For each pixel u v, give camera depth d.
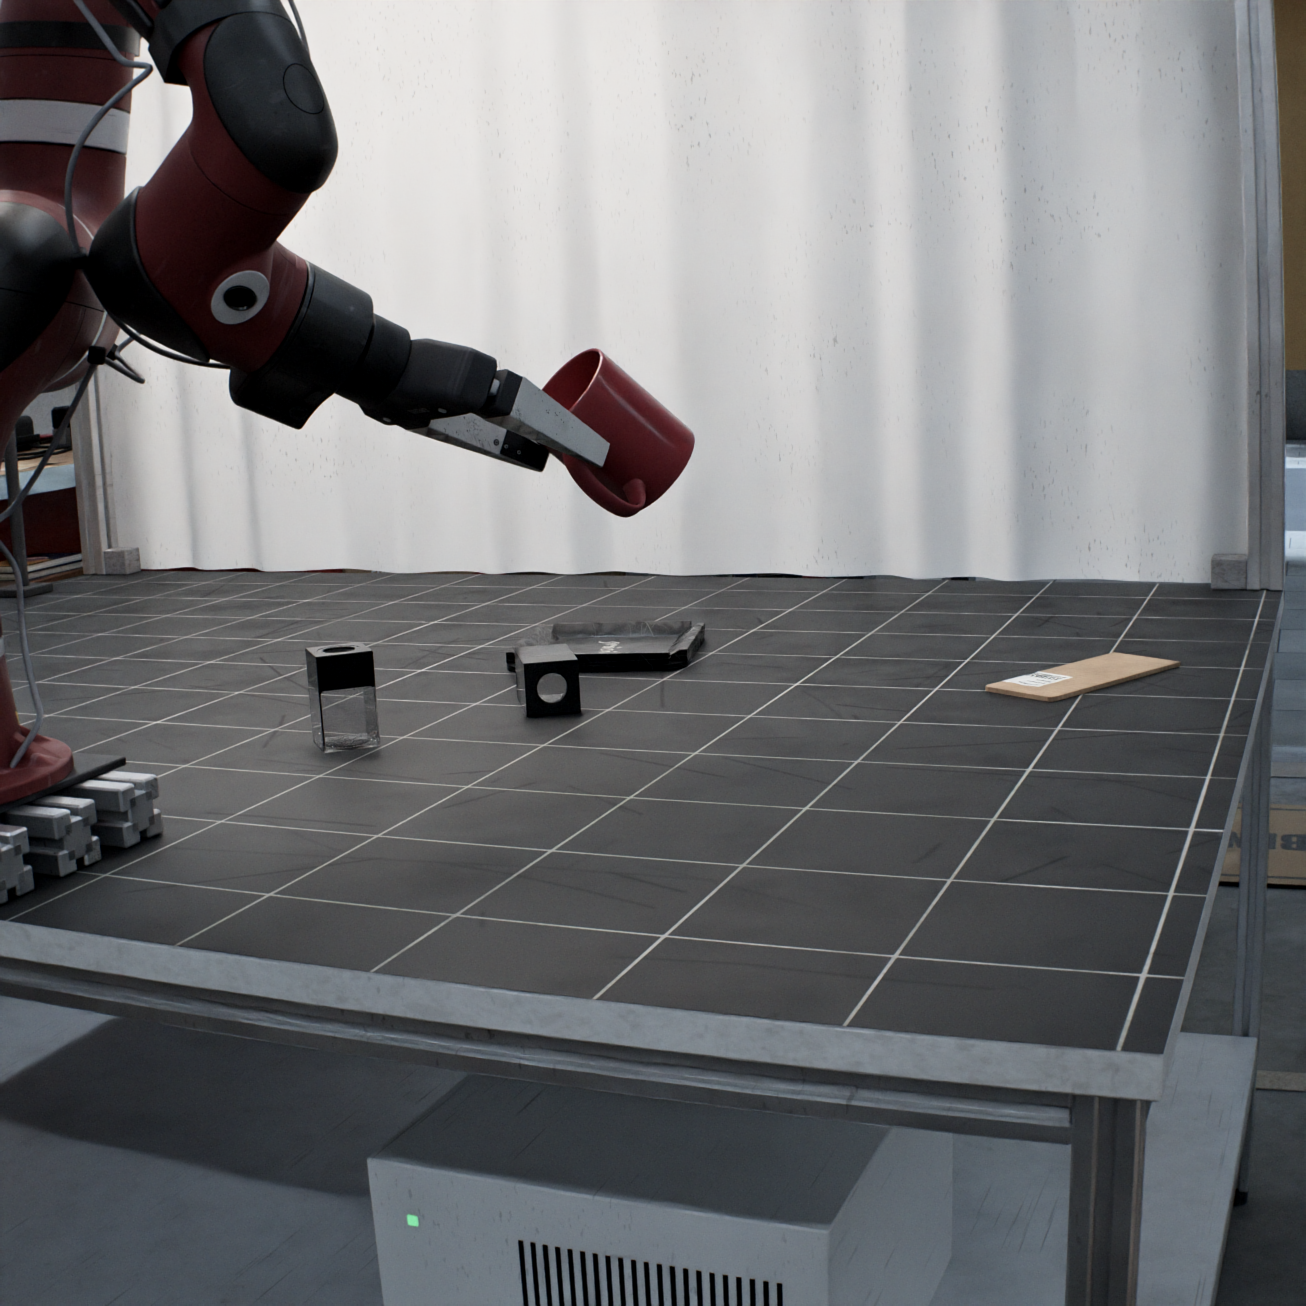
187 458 2.472
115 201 1.228
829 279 2.058
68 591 2.326
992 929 0.892
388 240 2.260
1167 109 1.871
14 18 1.178
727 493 2.167
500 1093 1.402
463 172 2.215
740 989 0.830
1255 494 1.863
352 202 2.283
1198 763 1.188
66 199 1.026
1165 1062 0.738
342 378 1.119
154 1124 1.880
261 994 0.903
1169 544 1.961
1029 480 2.008
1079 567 2.018
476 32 2.170
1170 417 1.934
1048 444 2.001
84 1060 2.059
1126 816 1.075
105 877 1.045
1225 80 1.853
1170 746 1.239
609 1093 1.394
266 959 0.899
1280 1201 2.010
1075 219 1.948
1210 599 1.841
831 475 2.102
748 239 2.105
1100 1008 0.780
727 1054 0.805
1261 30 1.768
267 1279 1.548
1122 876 0.962
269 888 1.015
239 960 0.905
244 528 2.463
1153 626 1.702
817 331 2.073
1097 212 1.938
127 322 1.062
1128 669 1.488
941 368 2.031
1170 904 0.911
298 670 1.685
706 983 0.840
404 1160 1.288
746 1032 0.799
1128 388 1.951
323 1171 1.764
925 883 0.971
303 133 0.982
